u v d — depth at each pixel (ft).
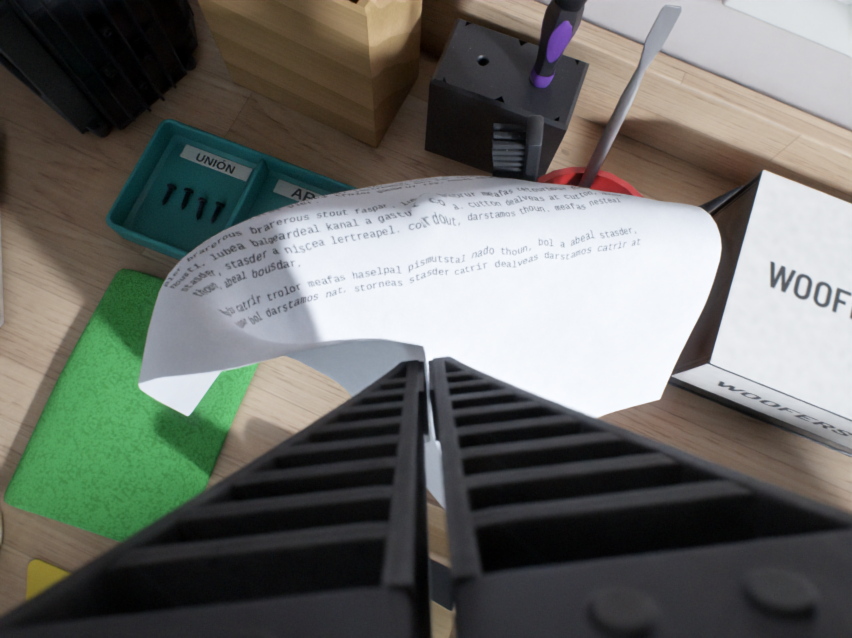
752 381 0.909
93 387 1.029
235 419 1.057
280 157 1.189
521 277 0.624
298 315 0.560
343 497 0.204
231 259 0.504
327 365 0.528
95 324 1.058
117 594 0.176
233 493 0.228
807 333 0.929
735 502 0.175
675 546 0.178
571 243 0.623
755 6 0.865
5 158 1.155
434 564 0.897
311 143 1.201
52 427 1.010
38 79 1.002
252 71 1.146
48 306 1.088
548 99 0.993
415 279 0.583
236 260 0.506
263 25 0.986
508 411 0.282
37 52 0.968
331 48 0.958
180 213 1.133
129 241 1.127
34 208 1.133
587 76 1.132
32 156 1.159
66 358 1.066
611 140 0.781
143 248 1.126
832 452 1.103
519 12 1.073
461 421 0.283
